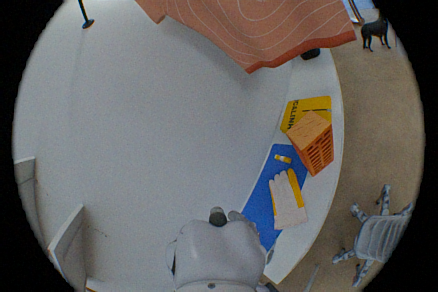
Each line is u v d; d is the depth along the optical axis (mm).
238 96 527
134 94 314
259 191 547
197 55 413
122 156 305
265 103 630
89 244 171
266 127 639
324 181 324
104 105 261
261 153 627
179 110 399
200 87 432
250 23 176
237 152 539
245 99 550
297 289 304
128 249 279
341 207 542
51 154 129
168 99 376
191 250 57
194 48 403
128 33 254
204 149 456
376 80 437
